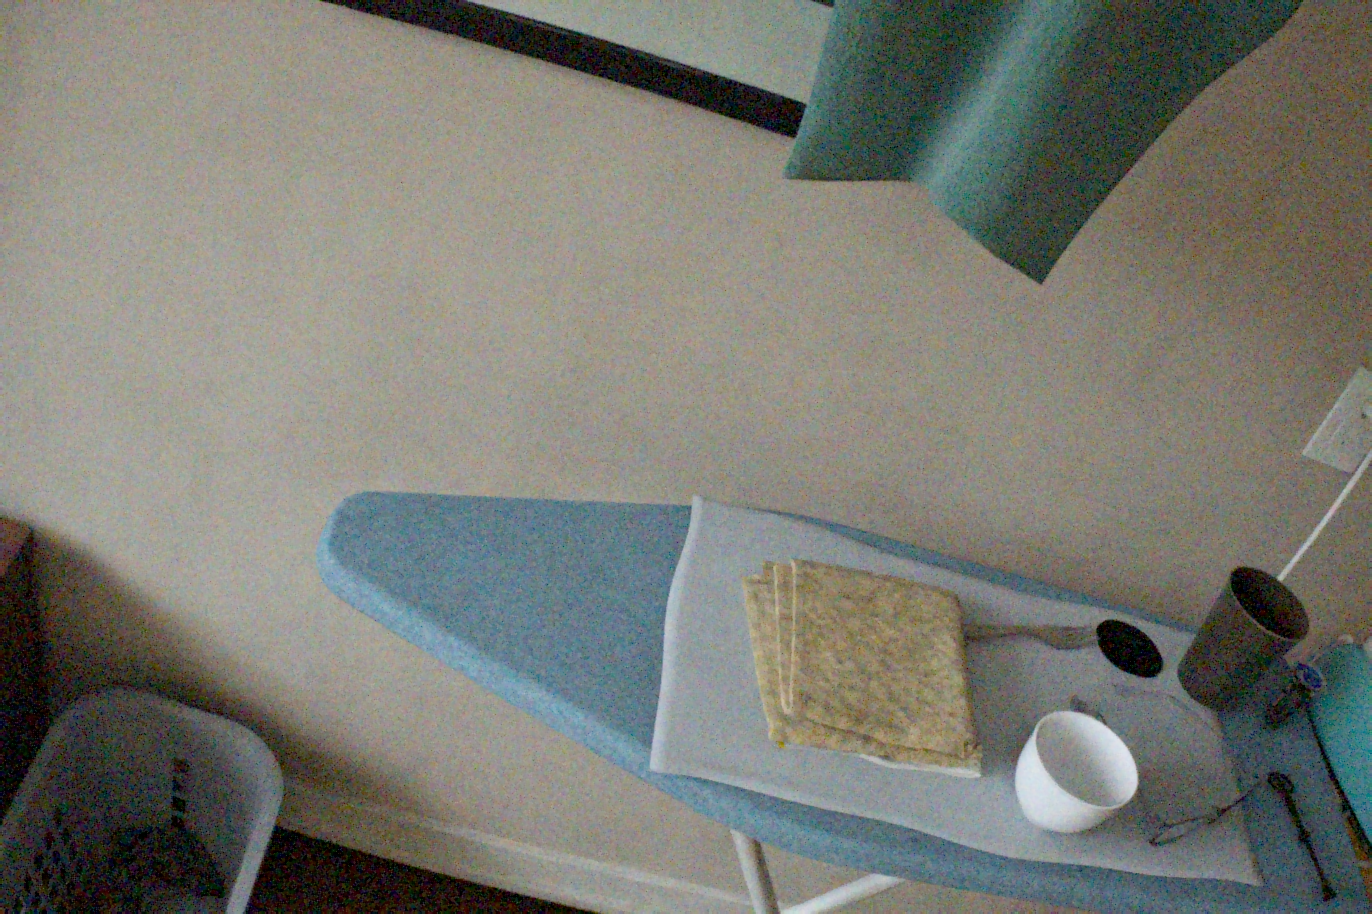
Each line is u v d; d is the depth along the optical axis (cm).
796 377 109.8
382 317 109.2
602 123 96.4
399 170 100.1
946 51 71.8
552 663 80.4
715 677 83.7
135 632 139.1
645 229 102.0
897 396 110.2
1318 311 100.5
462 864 159.4
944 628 91.7
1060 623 100.3
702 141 96.7
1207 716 96.3
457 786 151.0
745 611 90.0
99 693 134.5
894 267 102.3
